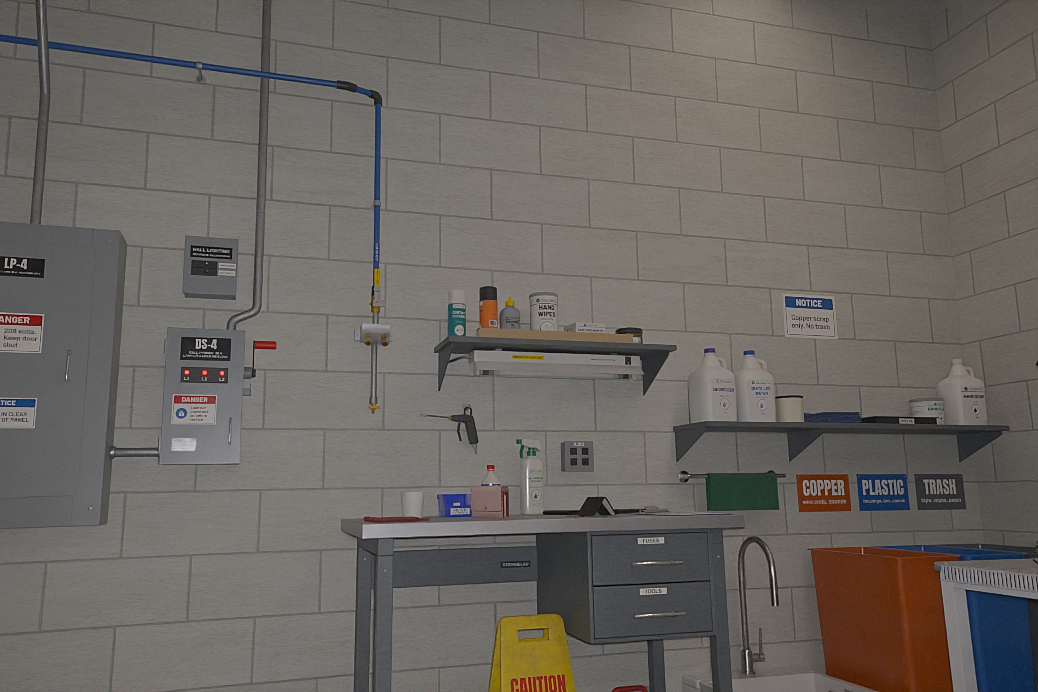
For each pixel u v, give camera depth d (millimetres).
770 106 3713
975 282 3745
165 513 2718
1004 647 2961
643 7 3601
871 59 3928
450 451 3027
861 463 3540
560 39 3453
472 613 2954
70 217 2784
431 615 2911
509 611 2994
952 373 3593
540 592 2934
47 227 2622
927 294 3795
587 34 3495
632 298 3352
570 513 2893
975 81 3797
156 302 2817
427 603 2914
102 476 2549
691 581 2748
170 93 2948
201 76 2960
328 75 3130
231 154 2974
